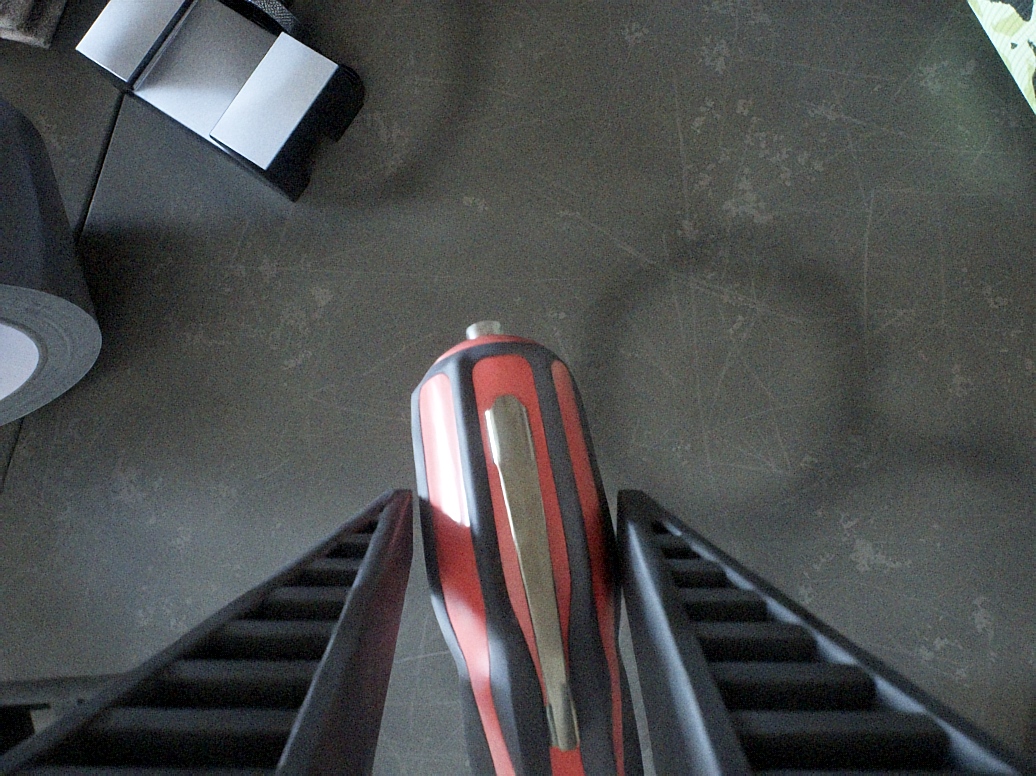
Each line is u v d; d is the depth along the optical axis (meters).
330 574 0.147
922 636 0.295
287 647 0.125
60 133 0.367
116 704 0.108
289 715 0.105
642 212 0.329
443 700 0.313
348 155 0.349
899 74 0.324
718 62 0.334
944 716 0.105
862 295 0.314
